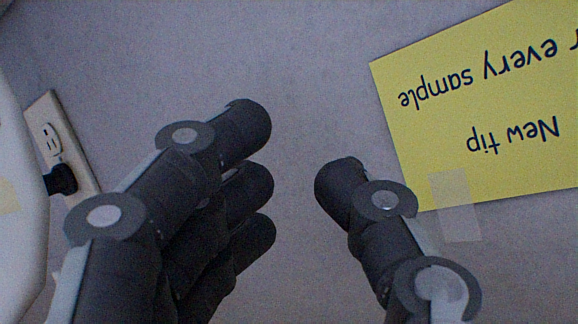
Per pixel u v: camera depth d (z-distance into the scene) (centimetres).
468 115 22.3
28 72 46.1
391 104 24.4
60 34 40.3
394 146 25.4
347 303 32.0
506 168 22.2
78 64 40.4
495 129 21.8
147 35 33.9
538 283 23.5
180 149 12.5
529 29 19.6
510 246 23.7
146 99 36.7
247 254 16.8
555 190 21.4
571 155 20.4
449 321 11.1
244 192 15.2
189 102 33.9
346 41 24.8
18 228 20.4
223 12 29.0
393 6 22.7
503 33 20.2
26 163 21.1
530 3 19.2
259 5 27.2
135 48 35.2
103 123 41.6
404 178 25.5
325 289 32.8
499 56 20.6
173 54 33.0
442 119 23.1
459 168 23.4
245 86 30.1
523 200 22.4
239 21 28.5
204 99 32.8
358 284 30.7
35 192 21.2
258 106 14.2
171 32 32.3
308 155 29.2
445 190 24.2
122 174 42.9
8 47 46.5
